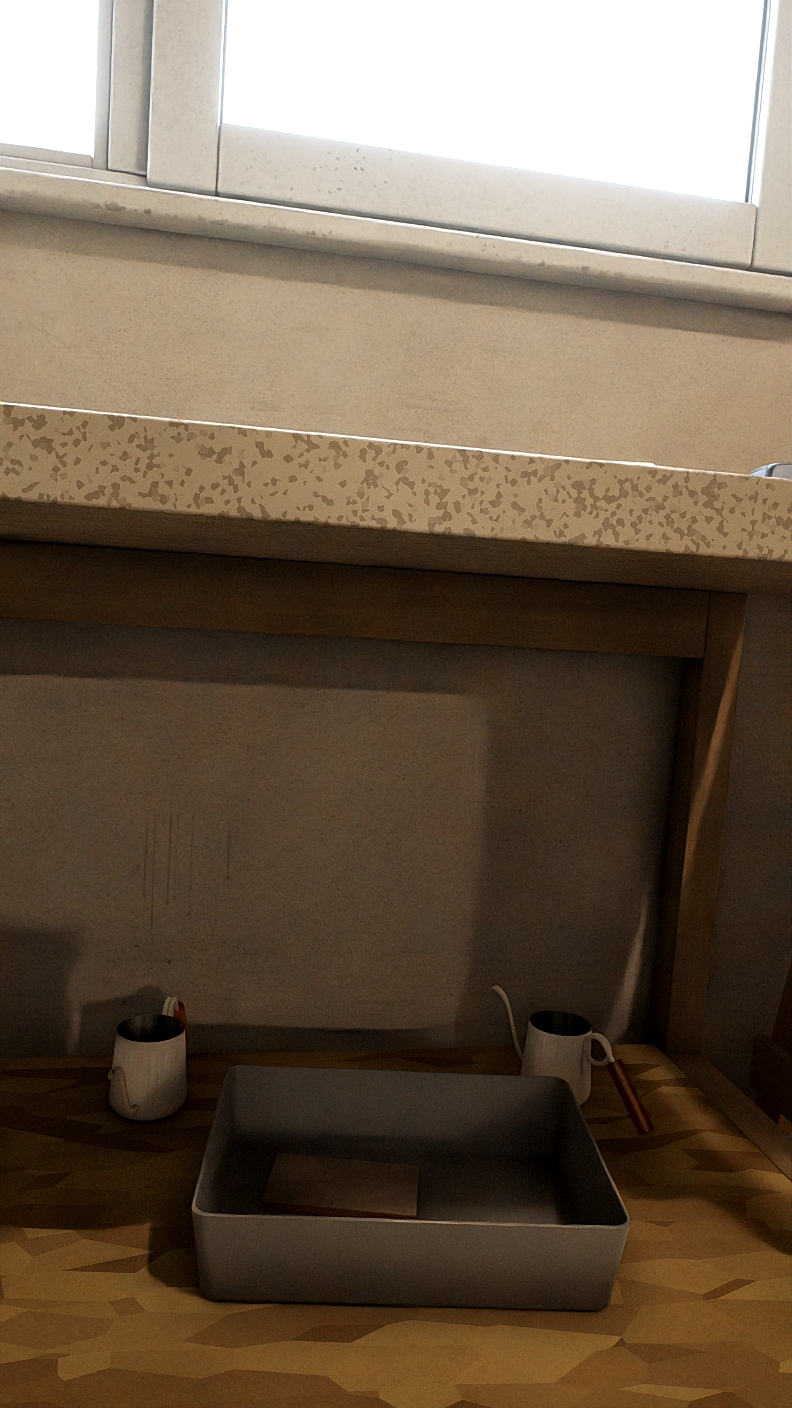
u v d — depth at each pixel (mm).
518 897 1147
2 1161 849
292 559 971
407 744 1102
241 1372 638
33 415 407
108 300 994
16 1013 1057
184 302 1007
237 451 424
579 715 1136
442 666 1100
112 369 1002
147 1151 878
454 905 1134
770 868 1203
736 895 1199
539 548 500
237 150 1060
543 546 481
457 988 1146
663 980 1153
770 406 1136
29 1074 998
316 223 979
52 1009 1063
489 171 1110
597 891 1164
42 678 1023
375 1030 1133
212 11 1040
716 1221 832
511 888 1144
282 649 1065
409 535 465
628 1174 892
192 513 424
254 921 1093
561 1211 826
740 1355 682
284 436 427
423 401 1063
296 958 1107
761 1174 907
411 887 1122
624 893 1171
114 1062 931
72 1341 655
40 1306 684
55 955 1057
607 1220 744
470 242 1009
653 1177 890
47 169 1048
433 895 1128
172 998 993
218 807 1072
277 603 1003
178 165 1050
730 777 1179
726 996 1212
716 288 1064
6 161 1040
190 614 989
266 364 1029
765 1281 760
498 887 1141
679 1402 638
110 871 1058
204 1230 683
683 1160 921
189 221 965
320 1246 690
